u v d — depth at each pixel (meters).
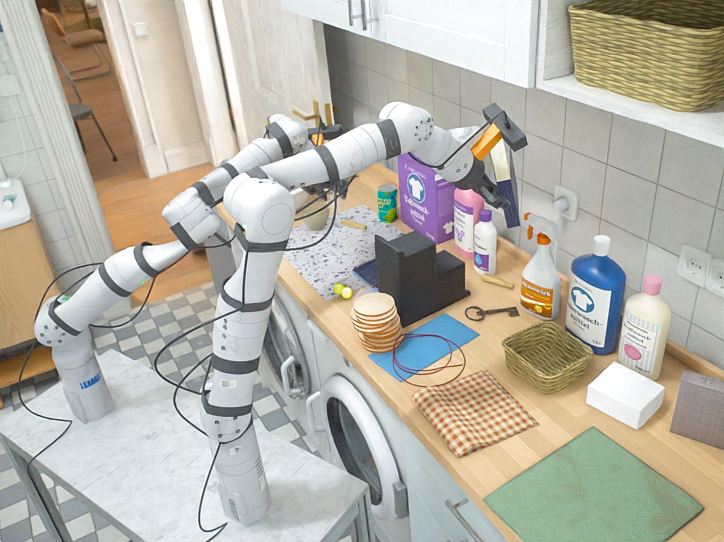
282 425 2.715
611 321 1.508
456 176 1.294
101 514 1.477
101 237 3.275
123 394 1.757
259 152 1.520
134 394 1.753
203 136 5.145
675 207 1.493
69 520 2.398
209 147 5.088
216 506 1.422
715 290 1.458
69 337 1.533
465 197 1.880
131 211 4.579
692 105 1.080
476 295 1.813
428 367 1.578
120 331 3.374
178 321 3.407
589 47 1.214
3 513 2.450
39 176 3.025
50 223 3.137
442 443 1.373
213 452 1.291
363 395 1.890
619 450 1.307
